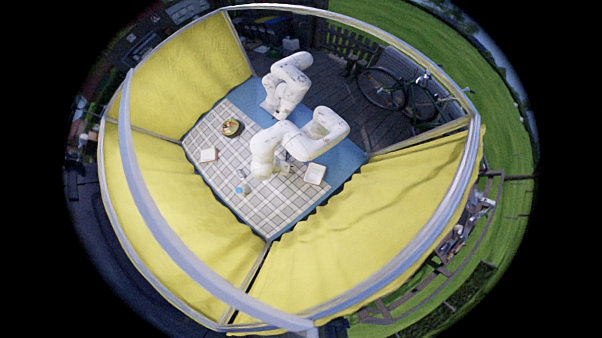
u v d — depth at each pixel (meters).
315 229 0.503
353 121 1.597
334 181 0.763
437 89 0.902
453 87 0.129
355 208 0.401
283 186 0.764
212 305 0.159
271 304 0.181
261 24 1.293
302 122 0.806
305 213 0.745
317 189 0.759
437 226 0.100
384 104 1.621
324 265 0.243
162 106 0.494
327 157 0.779
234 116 0.822
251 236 0.697
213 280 0.085
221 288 0.082
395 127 1.579
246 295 0.091
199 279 0.083
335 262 0.238
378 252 0.184
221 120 0.821
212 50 0.451
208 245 0.393
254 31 1.575
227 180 0.774
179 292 0.131
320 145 0.418
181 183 0.567
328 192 0.757
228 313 0.147
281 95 0.529
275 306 0.171
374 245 0.207
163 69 0.322
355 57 1.363
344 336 0.241
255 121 0.814
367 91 1.648
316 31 1.375
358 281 0.140
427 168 0.245
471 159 0.107
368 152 1.549
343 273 0.184
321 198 0.753
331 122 0.500
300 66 0.393
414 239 0.114
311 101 1.635
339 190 1.504
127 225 0.155
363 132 1.575
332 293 0.143
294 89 0.423
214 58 0.516
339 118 0.500
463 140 0.168
